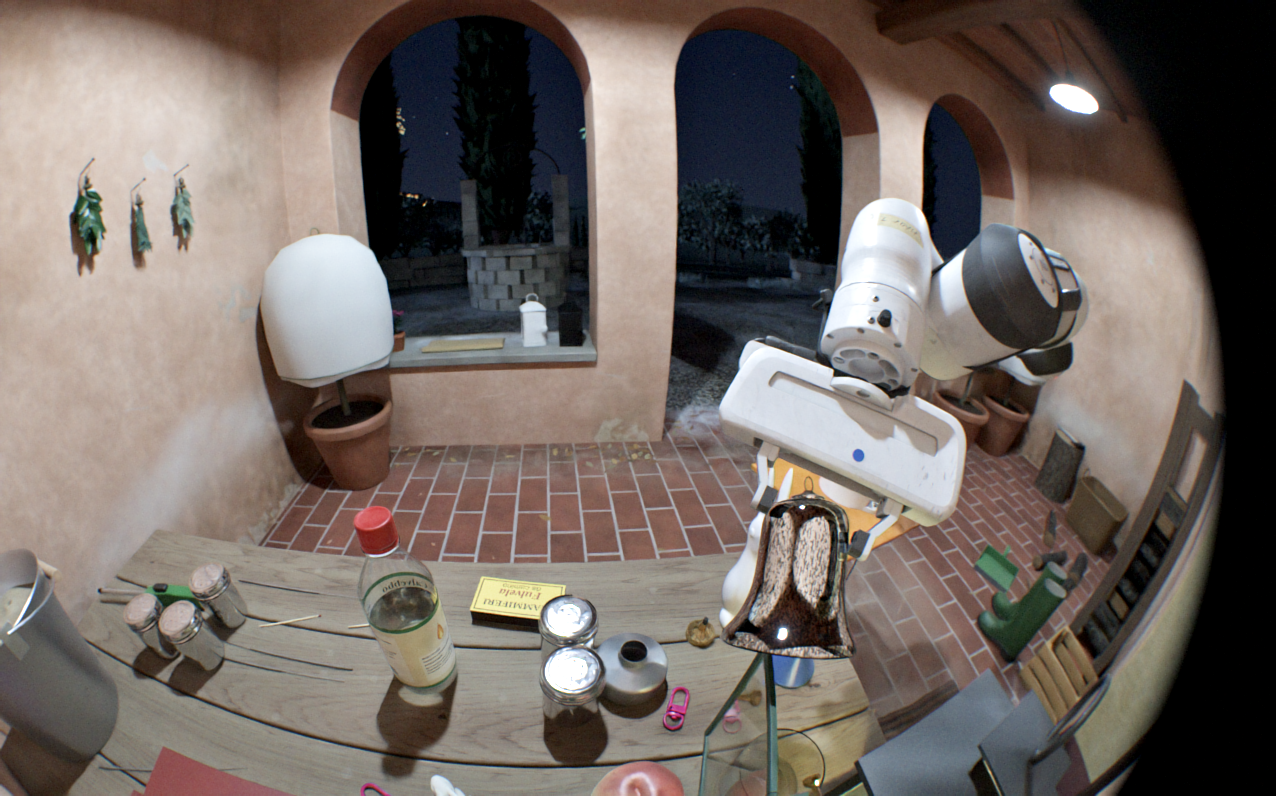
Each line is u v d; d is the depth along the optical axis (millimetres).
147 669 377
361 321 1656
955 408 1739
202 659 388
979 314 186
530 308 2209
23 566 271
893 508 217
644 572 578
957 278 204
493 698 414
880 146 1489
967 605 1000
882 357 236
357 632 494
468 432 2435
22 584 269
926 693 771
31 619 199
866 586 1262
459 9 1563
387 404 2059
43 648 208
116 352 932
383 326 1781
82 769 196
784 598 231
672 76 1505
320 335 1567
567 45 1617
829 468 248
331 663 447
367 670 442
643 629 488
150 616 378
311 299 1499
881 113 1386
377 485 2126
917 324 224
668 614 505
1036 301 134
